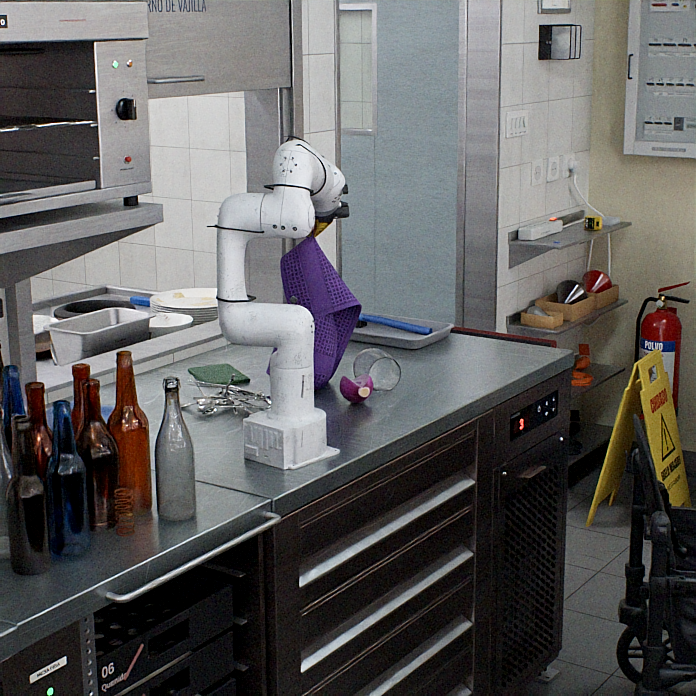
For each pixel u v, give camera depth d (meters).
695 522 3.297
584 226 4.707
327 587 2.446
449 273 4.541
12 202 2.100
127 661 2.081
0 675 1.780
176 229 5.249
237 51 3.146
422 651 2.813
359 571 2.546
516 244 4.475
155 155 5.230
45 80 2.268
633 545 3.335
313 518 2.373
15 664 1.800
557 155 4.725
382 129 4.571
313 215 2.369
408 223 4.592
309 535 2.367
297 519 2.320
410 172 4.544
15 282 2.611
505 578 3.152
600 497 4.525
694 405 4.929
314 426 2.415
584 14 4.758
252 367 3.078
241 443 2.537
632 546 3.335
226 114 4.988
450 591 2.854
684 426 4.969
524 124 4.448
